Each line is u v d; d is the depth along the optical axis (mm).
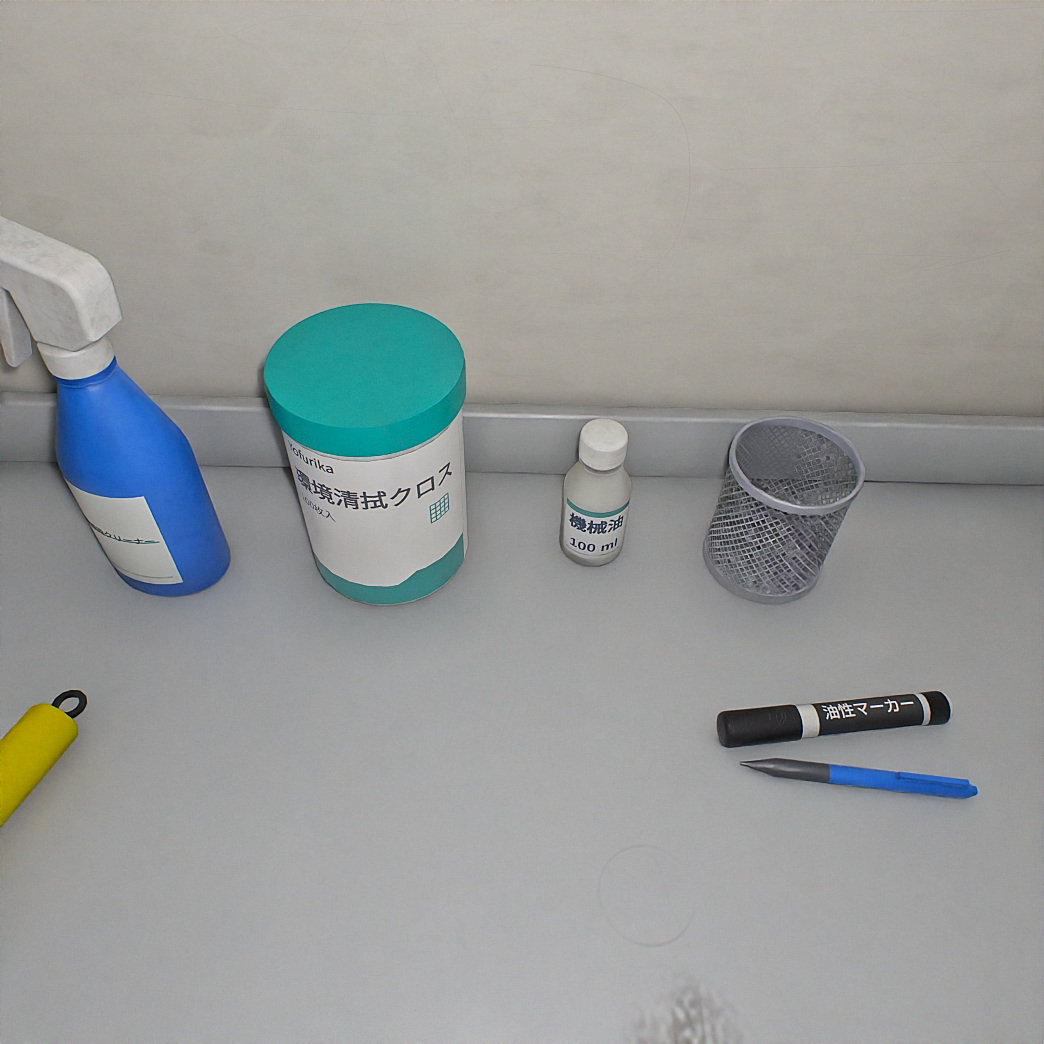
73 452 481
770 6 424
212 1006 411
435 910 442
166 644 544
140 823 468
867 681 537
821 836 471
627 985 420
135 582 561
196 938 430
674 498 637
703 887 452
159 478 492
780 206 503
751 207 504
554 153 481
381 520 496
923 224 511
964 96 455
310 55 444
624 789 487
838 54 440
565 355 588
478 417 607
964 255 526
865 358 586
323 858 458
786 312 559
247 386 613
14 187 501
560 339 578
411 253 530
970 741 511
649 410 611
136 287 551
